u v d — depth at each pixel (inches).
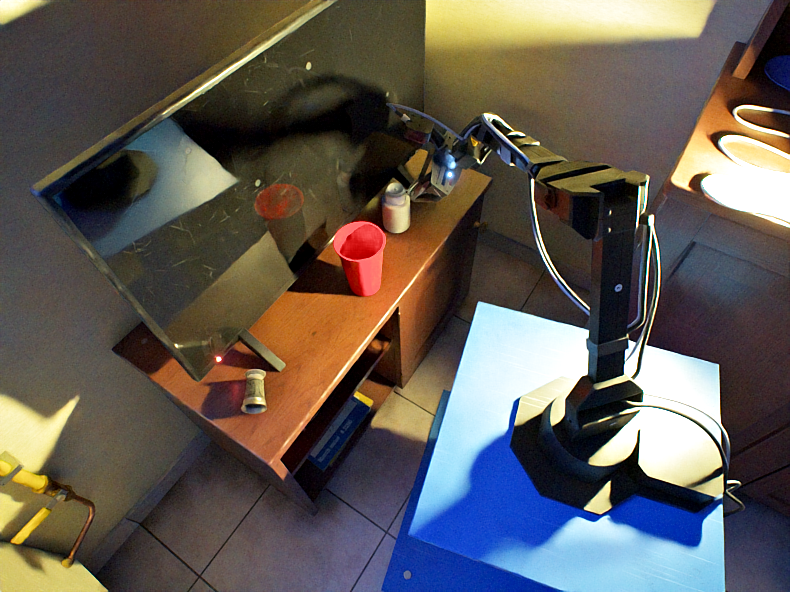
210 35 32.54
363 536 48.86
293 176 31.33
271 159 28.85
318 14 26.86
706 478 27.36
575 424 25.82
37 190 18.75
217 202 26.68
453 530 28.07
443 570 46.60
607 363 24.66
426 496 29.15
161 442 47.71
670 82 41.94
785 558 46.99
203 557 48.10
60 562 40.25
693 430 31.05
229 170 26.39
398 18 33.42
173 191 23.86
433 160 35.08
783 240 27.58
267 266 33.29
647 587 26.29
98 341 35.88
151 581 47.03
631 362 33.83
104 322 35.58
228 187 26.89
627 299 23.18
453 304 57.59
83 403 37.27
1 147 25.18
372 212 43.74
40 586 33.73
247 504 50.81
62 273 31.11
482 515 28.49
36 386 33.15
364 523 49.54
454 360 59.71
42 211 28.35
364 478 52.04
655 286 24.67
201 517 50.19
